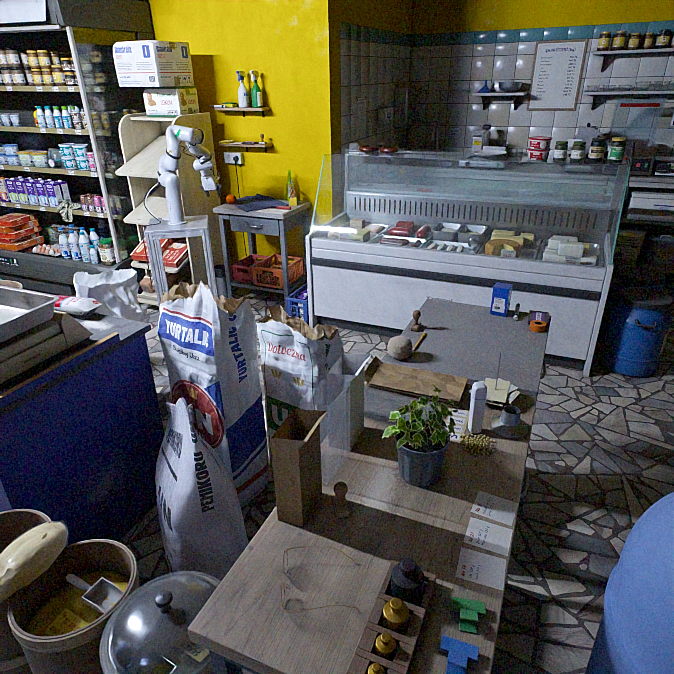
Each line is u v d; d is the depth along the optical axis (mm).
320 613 949
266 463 2341
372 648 869
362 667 841
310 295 3787
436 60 5086
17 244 4578
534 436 2712
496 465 1294
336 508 1152
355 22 3896
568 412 2899
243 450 2177
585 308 3078
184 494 1516
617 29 4453
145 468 2219
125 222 3932
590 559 2032
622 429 2755
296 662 872
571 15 4537
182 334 1997
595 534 2141
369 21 4126
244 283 4209
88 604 1346
